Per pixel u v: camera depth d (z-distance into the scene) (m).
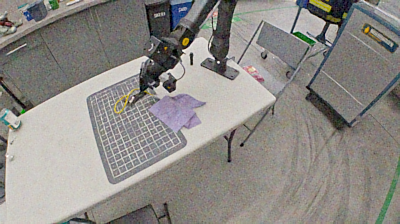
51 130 0.578
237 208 1.085
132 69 0.807
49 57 1.201
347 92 1.215
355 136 1.442
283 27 2.832
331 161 1.286
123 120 0.622
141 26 1.584
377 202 1.011
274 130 1.480
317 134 1.458
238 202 1.111
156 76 0.581
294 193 1.136
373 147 1.355
